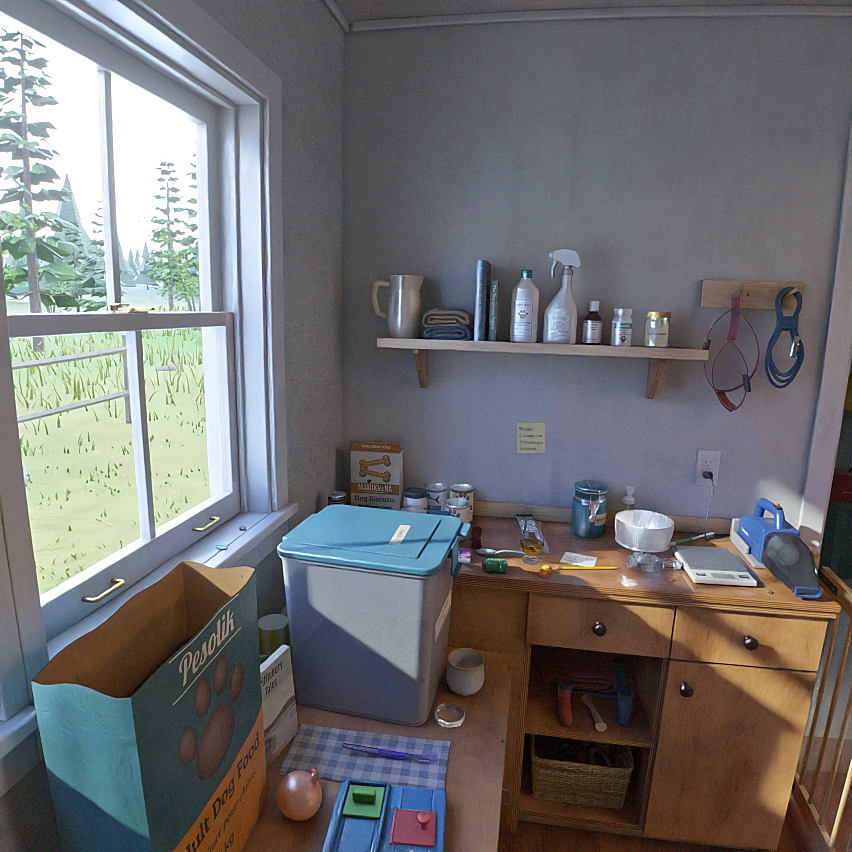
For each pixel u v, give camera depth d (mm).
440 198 1770
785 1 1479
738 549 1663
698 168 1625
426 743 1147
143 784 632
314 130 1557
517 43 1649
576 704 1686
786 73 1538
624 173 1663
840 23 1489
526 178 1715
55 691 619
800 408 1693
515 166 1714
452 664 1279
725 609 1389
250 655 902
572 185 1695
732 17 1536
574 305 1642
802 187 1584
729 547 1685
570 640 1488
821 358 1657
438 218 1782
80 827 654
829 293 1622
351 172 1803
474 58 1677
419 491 1736
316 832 935
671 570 1527
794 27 1512
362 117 1766
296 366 1542
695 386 1737
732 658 1420
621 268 1713
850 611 1512
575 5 1577
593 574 1498
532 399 1832
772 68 1542
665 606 1427
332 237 1751
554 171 1697
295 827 942
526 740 1914
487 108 1697
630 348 1563
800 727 1421
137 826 641
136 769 626
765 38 1531
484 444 1887
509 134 1700
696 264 1674
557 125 1672
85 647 719
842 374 1640
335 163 1734
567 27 1617
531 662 1893
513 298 1686
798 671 1400
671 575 1498
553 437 1842
